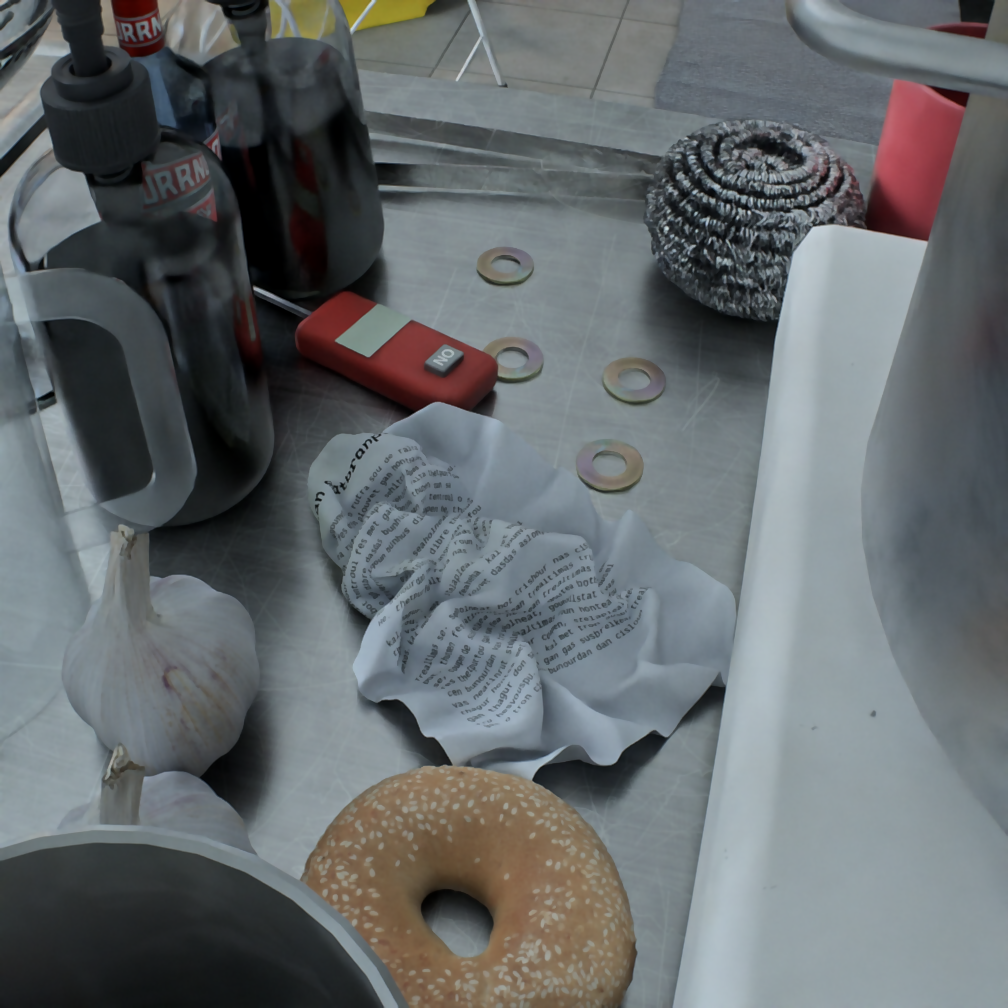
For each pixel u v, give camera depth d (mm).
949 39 164
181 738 317
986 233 201
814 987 228
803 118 2312
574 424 439
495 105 588
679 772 346
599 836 332
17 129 579
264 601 386
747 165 464
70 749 349
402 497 395
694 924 264
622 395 447
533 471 407
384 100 592
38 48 636
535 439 434
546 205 531
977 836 249
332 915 171
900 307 367
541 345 468
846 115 2322
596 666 367
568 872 297
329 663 370
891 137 446
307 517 409
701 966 240
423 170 530
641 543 393
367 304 461
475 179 531
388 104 589
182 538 403
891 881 243
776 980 229
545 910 290
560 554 370
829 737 266
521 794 312
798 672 278
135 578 313
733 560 398
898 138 440
